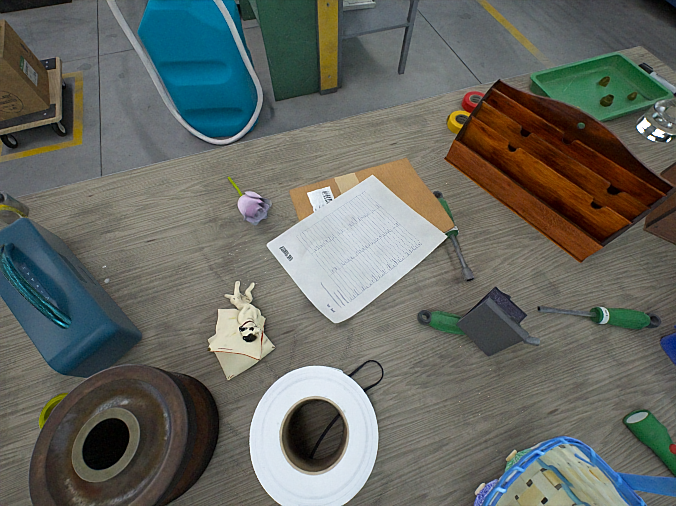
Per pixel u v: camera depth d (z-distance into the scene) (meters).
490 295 0.522
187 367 0.505
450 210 0.648
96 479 0.333
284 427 0.388
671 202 0.596
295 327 0.536
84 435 0.351
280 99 1.976
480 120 0.630
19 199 0.651
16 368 0.502
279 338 0.527
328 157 0.711
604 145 0.519
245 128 1.787
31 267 0.482
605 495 0.368
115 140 1.814
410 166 0.691
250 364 0.490
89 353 0.441
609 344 0.528
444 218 0.600
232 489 0.434
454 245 0.592
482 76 2.112
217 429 0.452
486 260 0.597
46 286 0.468
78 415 0.375
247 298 0.538
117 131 1.847
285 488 0.346
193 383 0.458
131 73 2.090
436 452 0.456
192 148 1.792
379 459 0.451
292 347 0.521
